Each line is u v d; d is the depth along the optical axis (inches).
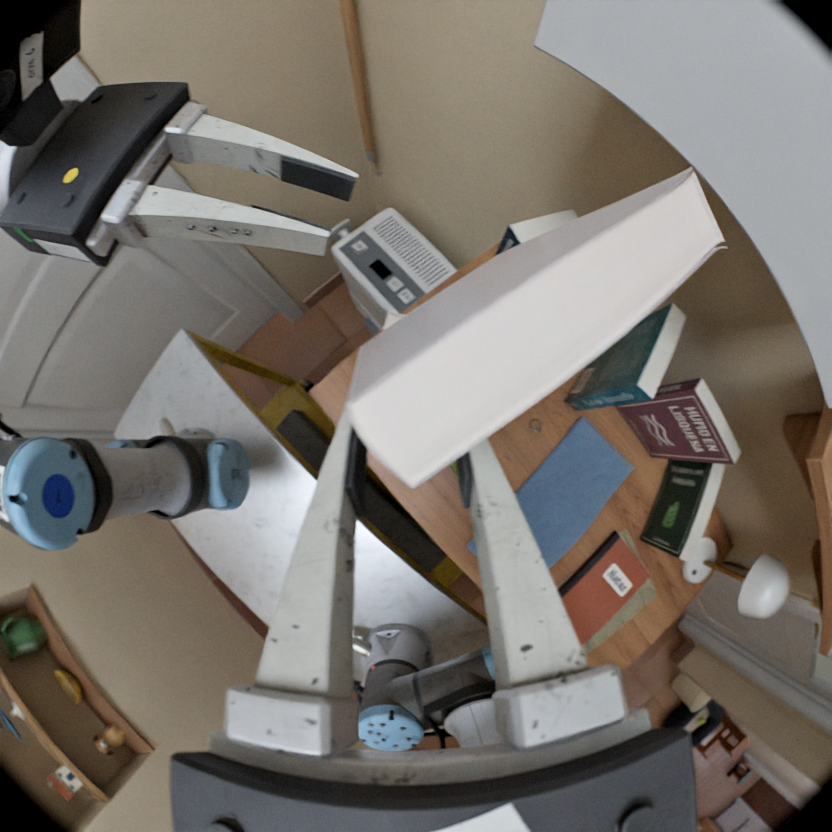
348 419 3.70
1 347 13.51
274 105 18.04
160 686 23.69
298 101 19.11
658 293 2.77
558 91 10.39
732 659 31.58
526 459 21.19
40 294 15.25
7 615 11.93
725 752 45.76
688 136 4.36
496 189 21.04
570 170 14.47
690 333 15.36
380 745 11.50
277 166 4.05
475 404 2.75
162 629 31.30
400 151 26.00
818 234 2.81
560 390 21.46
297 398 44.19
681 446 16.88
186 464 11.46
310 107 20.50
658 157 9.44
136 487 8.49
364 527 20.13
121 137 2.42
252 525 20.05
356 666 19.53
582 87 9.24
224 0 6.22
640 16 2.29
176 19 5.50
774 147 2.50
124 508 7.98
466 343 2.60
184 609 37.82
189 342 20.69
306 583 2.29
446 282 21.80
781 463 12.60
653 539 19.31
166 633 31.40
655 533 19.39
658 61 3.17
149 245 23.42
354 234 32.95
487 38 9.70
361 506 3.39
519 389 2.78
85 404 30.22
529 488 20.79
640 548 20.87
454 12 8.86
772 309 9.09
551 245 3.78
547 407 21.39
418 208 33.08
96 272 20.01
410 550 39.31
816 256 3.19
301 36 12.78
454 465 19.77
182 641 32.81
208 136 3.27
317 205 33.83
